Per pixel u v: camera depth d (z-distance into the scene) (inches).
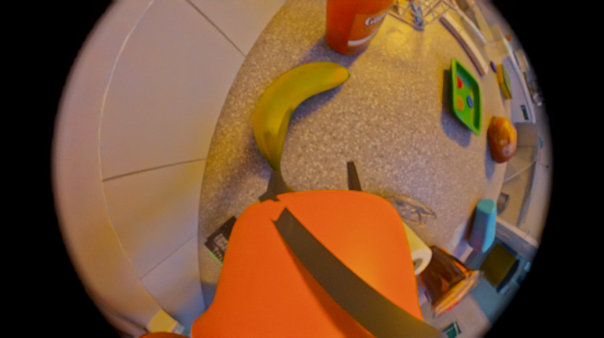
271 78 5.95
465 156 5.15
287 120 5.21
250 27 4.67
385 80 5.36
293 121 6.14
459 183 5.44
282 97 4.68
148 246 3.43
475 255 37.94
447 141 5.29
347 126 5.92
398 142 5.73
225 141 6.63
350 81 5.60
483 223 4.02
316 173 6.36
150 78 2.14
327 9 3.06
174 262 5.47
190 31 2.37
